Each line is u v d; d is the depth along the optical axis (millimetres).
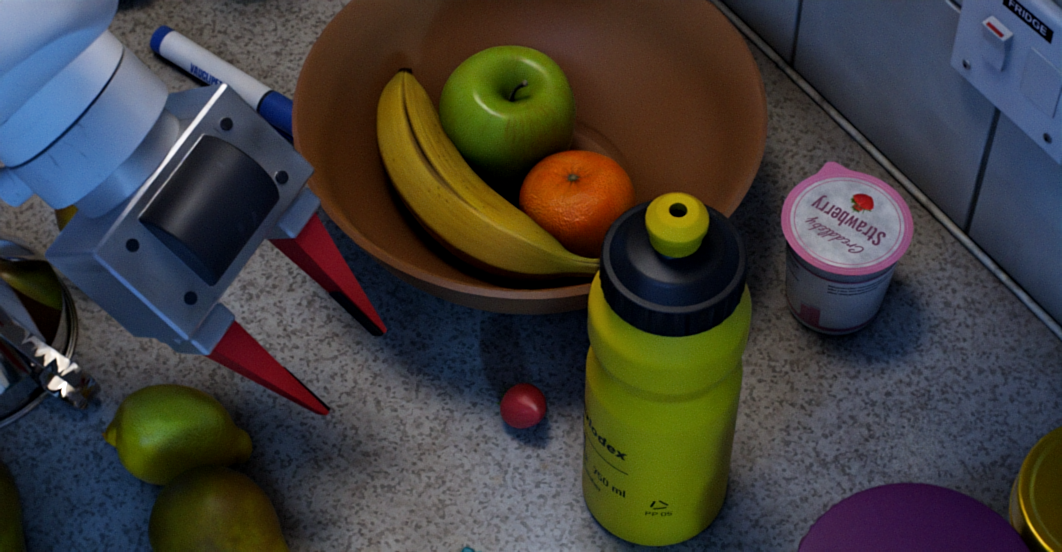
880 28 1148
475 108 1134
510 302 1057
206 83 1246
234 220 929
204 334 956
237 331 970
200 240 919
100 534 1065
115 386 1118
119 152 912
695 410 967
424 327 1142
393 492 1081
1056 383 1121
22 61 809
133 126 915
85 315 1146
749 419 1107
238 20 1276
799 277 1109
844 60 1195
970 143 1128
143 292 925
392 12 1185
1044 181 1087
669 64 1192
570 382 1121
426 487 1083
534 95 1146
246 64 1254
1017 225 1128
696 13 1172
